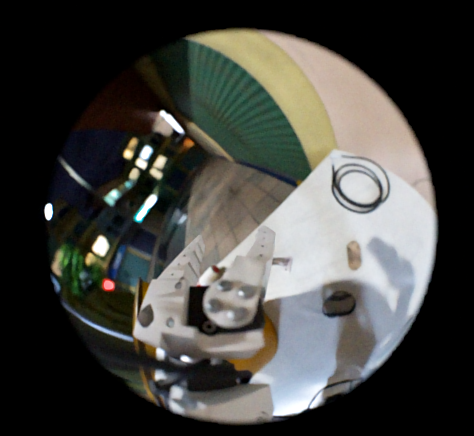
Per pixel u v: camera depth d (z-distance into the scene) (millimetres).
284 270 287
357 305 115
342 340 89
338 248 212
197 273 83
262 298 70
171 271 65
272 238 86
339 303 150
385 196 127
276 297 264
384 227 124
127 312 282
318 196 308
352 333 82
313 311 183
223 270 449
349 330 93
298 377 76
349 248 186
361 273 143
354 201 207
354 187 220
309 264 250
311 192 333
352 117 134
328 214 264
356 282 144
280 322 218
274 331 205
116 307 244
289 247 312
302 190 362
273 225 387
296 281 252
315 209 301
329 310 158
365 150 197
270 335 184
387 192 120
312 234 279
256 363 105
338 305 150
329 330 129
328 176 303
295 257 285
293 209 358
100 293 198
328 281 196
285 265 291
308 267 248
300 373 84
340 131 245
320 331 141
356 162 225
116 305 248
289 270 277
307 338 150
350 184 233
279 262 287
